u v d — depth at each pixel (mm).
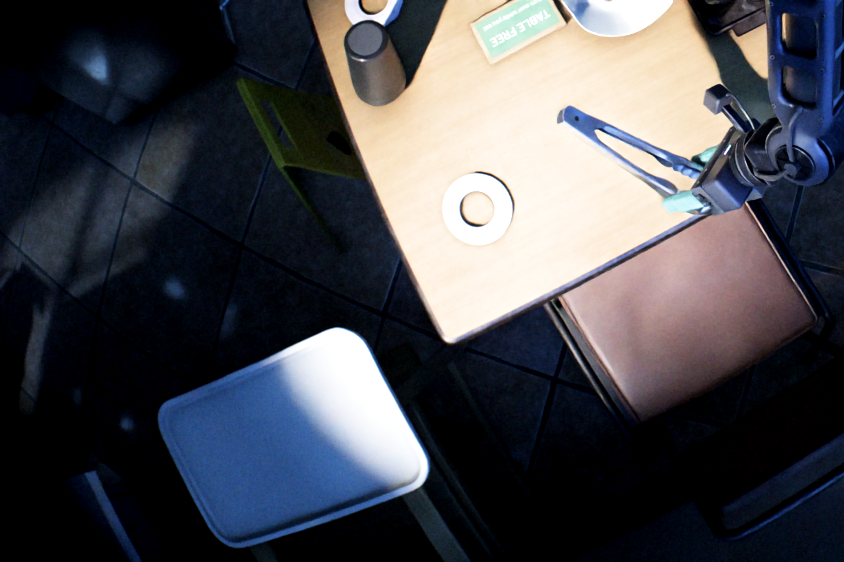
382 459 853
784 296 1275
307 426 846
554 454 1499
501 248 997
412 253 972
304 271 1552
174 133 1599
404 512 959
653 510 1372
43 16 1023
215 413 815
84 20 1136
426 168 1021
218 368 1403
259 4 1774
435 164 1025
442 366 1289
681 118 1108
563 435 1521
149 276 1442
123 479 1183
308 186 1631
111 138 1547
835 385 1032
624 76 1118
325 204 1624
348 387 884
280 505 783
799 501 781
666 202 900
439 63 1080
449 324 944
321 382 878
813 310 1276
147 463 1231
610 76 1115
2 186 1384
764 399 1621
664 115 1106
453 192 1008
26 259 1334
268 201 1595
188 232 1515
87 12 1127
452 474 1019
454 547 825
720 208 835
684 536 1170
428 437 1036
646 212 1049
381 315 1554
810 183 758
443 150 1034
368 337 1526
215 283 1485
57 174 1460
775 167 775
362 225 1624
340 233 1605
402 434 874
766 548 957
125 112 1498
